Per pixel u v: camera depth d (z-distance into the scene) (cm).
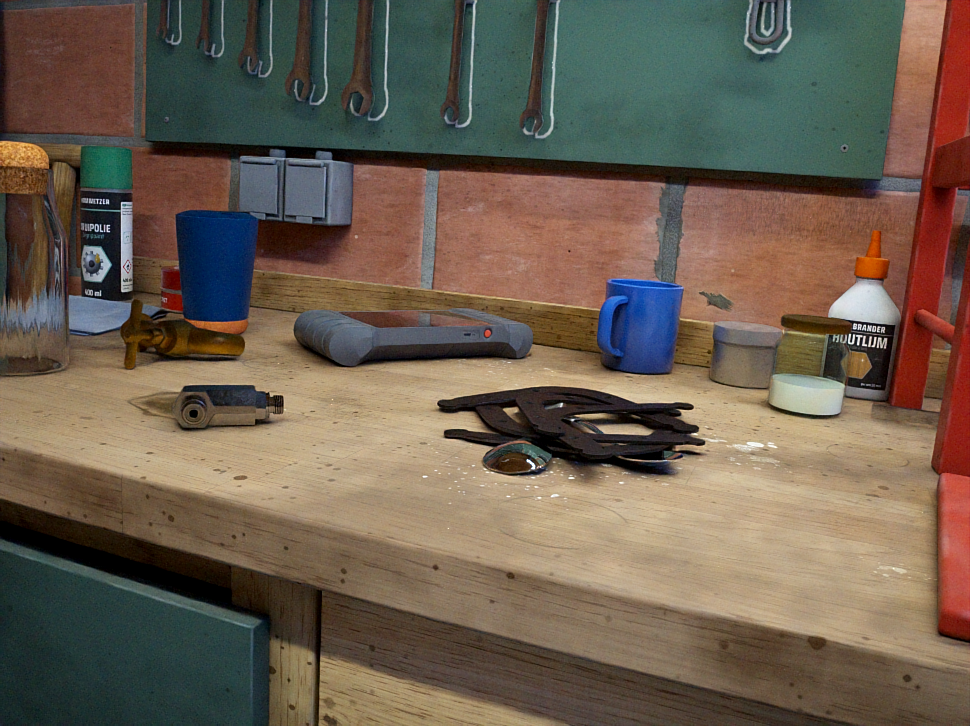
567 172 99.4
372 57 104.0
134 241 125.0
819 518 49.4
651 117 92.8
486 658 45.0
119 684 53.3
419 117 102.9
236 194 117.1
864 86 84.5
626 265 98.4
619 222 98.0
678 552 43.2
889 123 84.3
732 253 93.9
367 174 109.0
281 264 116.0
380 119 104.8
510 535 43.9
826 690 35.6
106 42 121.4
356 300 110.2
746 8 87.5
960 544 42.7
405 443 58.6
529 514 47.0
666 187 95.4
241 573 50.4
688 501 50.9
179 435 56.6
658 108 92.4
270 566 45.7
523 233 102.5
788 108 87.5
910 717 34.5
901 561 43.7
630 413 68.3
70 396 64.3
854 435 69.3
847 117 85.5
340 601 48.0
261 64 109.9
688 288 96.3
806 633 35.7
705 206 94.2
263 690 50.3
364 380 76.8
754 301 93.8
